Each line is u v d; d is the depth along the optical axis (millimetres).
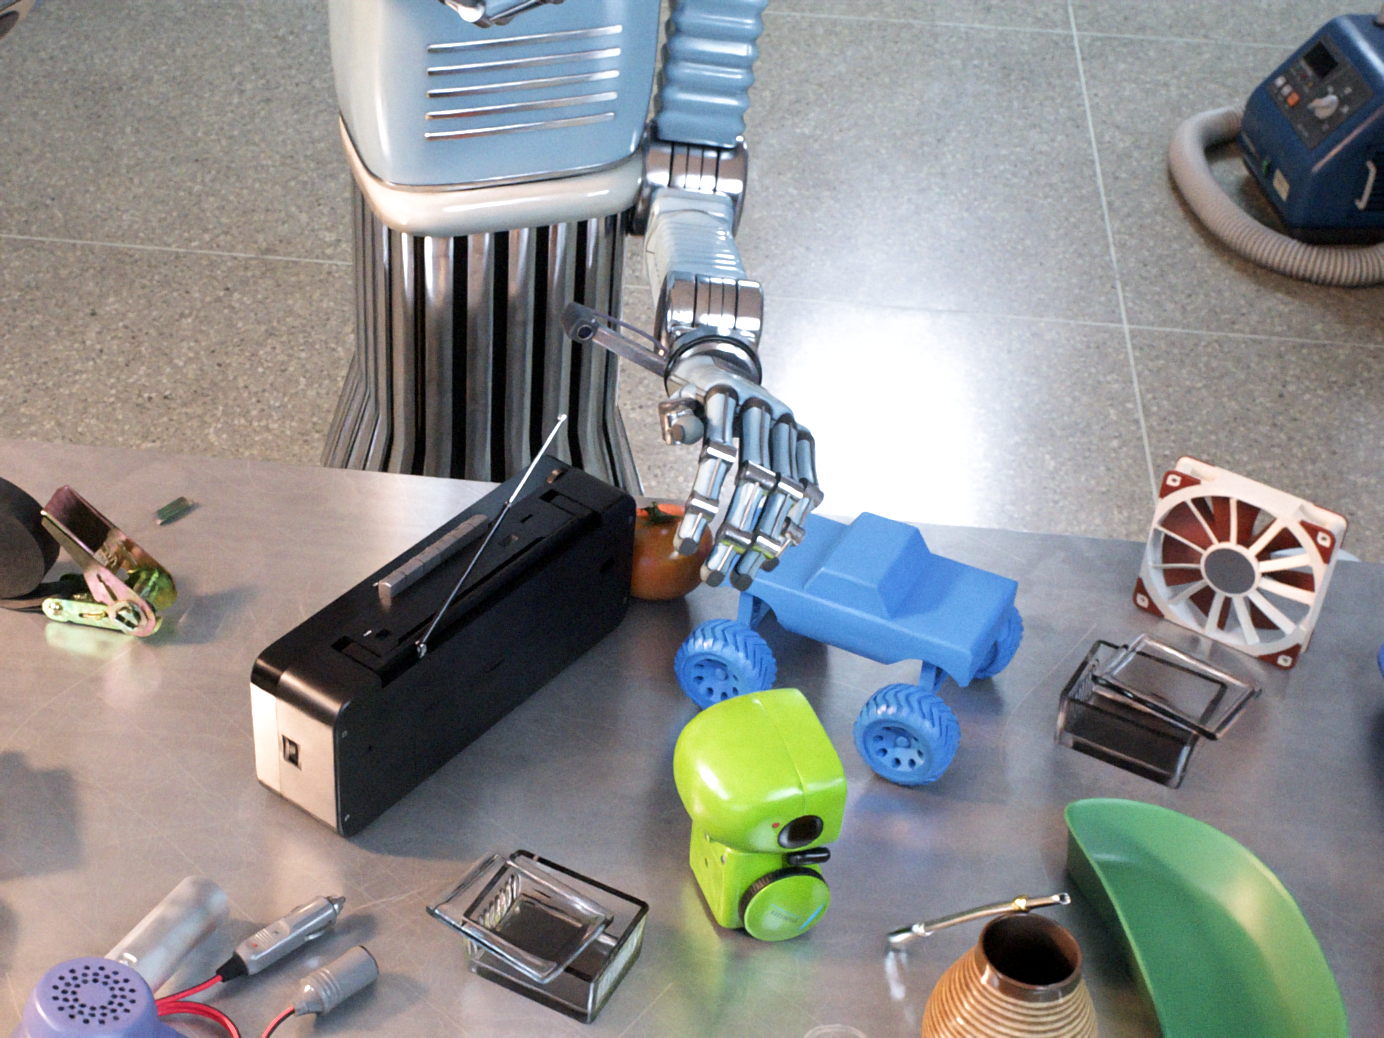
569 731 1453
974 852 1369
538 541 1426
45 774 1417
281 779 1369
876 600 1386
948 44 4326
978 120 4071
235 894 1336
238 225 3745
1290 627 1491
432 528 1625
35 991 1142
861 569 1394
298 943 1291
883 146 3988
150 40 4312
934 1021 1187
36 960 1294
